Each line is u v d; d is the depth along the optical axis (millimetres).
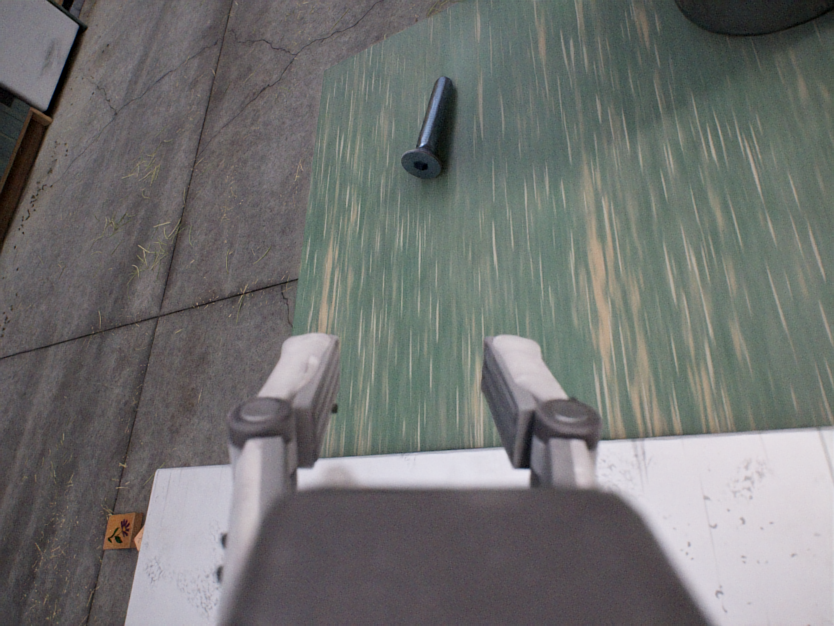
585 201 251
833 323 184
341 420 280
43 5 2518
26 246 2086
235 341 1210
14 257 2111
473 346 255
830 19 222
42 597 1244
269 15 1705
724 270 208
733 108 230
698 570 171
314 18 1548
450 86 319
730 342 198
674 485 183
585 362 224
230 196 1441
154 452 1219
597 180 252
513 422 102
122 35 2393
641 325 217
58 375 1583
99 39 2550
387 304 292
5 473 1539
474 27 337
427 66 347
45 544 1312
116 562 1153
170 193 1624
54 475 1402
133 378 1371
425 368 265
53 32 2537
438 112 310
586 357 225
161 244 1542
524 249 259
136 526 1136
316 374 111
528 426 101
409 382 267
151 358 1361
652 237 228
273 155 1403
